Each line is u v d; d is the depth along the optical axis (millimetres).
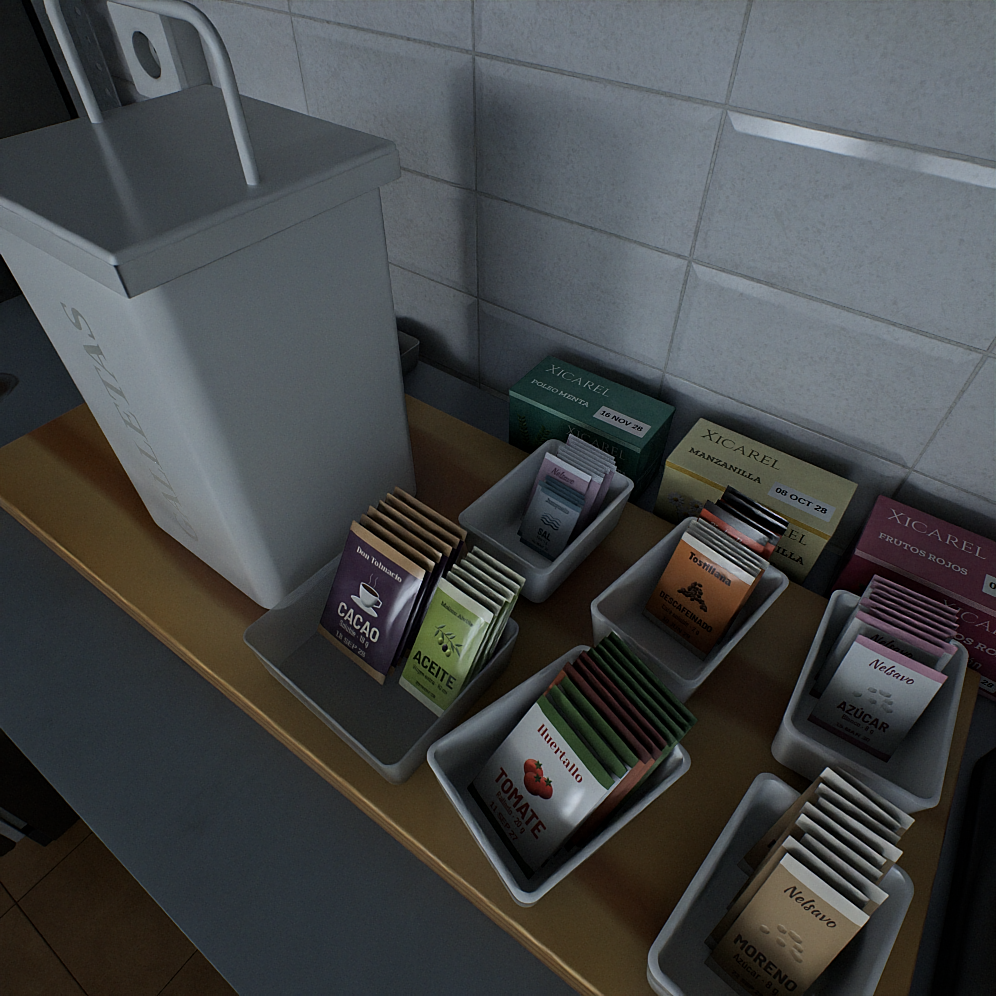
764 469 486
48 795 1215
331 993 332
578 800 321
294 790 400
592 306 564
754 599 441
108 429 413
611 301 550
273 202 292
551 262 562
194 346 297
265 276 311
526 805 337
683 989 304
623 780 328
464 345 691
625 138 461
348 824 387
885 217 397
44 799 1211
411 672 399
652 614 437
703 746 388
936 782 330
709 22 391
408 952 345
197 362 302
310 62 588
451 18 485
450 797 323
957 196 370
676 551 417
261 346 328
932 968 343
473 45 491
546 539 472
